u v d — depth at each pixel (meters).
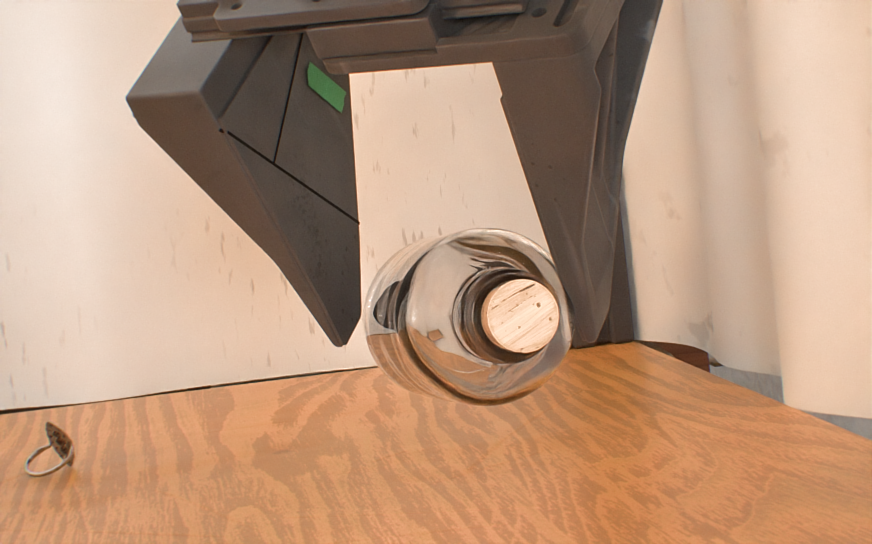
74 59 1.103
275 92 0.527
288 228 0.527
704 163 0.964
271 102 0.525
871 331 0.777
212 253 1.123
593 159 0.508
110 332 1.112
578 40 0.459
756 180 0.916
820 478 0.680
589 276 0.506
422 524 0.679
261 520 0.718
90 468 0.880
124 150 1.111
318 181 0.540
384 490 0.749
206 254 1.123
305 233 0.533
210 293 1.124
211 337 1.126
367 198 1.124
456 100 1.129
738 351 0.954
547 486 0.721
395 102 1.122
